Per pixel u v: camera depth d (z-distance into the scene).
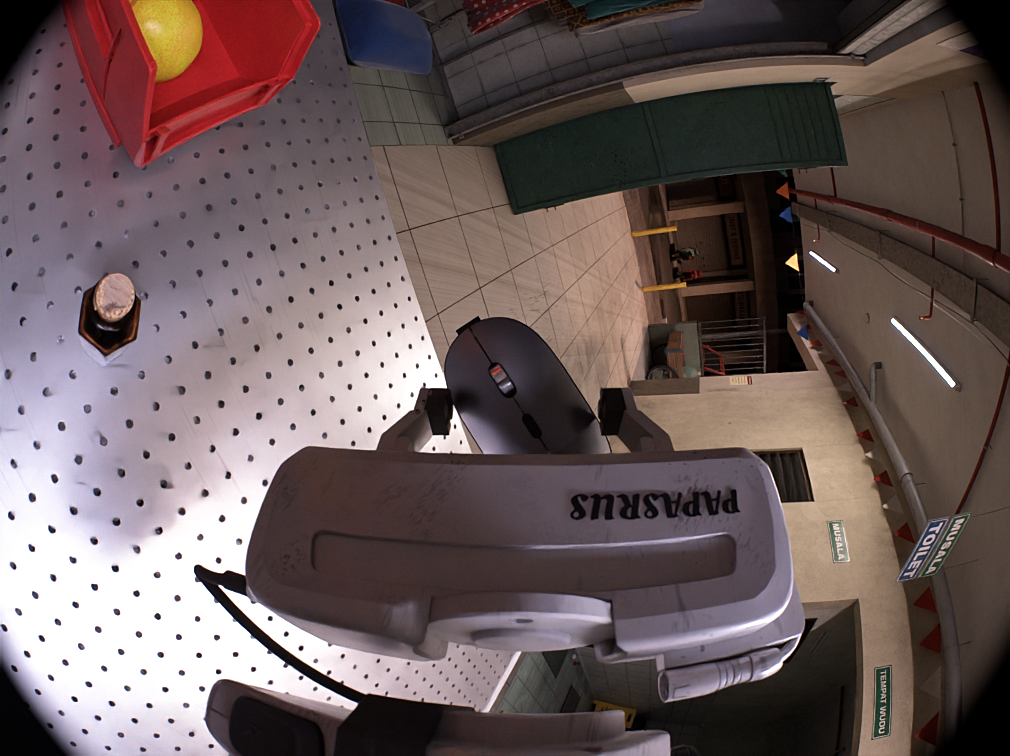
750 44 1.002
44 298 0.122
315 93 0.314
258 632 0.118
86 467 0.148
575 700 3.144
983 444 0.936
